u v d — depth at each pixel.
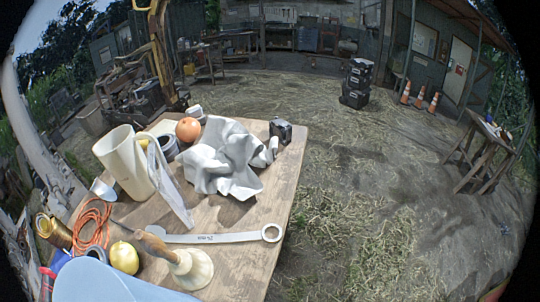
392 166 1.500
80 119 2.067
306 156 1.665
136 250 0.262
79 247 0.227
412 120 2.166
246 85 3.102
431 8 1.586
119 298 0.067
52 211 0.817
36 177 0.828
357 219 1.149
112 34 3.722
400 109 2.422
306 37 5.007
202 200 0.360
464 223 0.821
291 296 0.807
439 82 2.705
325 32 4.741
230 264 0.260
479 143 1.678
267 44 5.988
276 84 3.073
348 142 1.799
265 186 0.383
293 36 4.975
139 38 3.128
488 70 1.099
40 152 0.665
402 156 1.592
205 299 0.210
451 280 0.518
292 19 5.016
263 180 0.395
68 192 1.040
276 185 0.384
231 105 2.520
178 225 0.314
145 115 1.488
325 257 0.970
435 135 1.871
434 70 2.608
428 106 2.636
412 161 1.524
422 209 1.090
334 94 2.730
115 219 0.309
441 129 2.000
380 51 2.693
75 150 2.048
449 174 1.303
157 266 0.245
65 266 0.064
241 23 5.600
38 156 0.632
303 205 1.284
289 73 3.561
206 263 0.249
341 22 4.543
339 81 3.242
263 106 2.441
